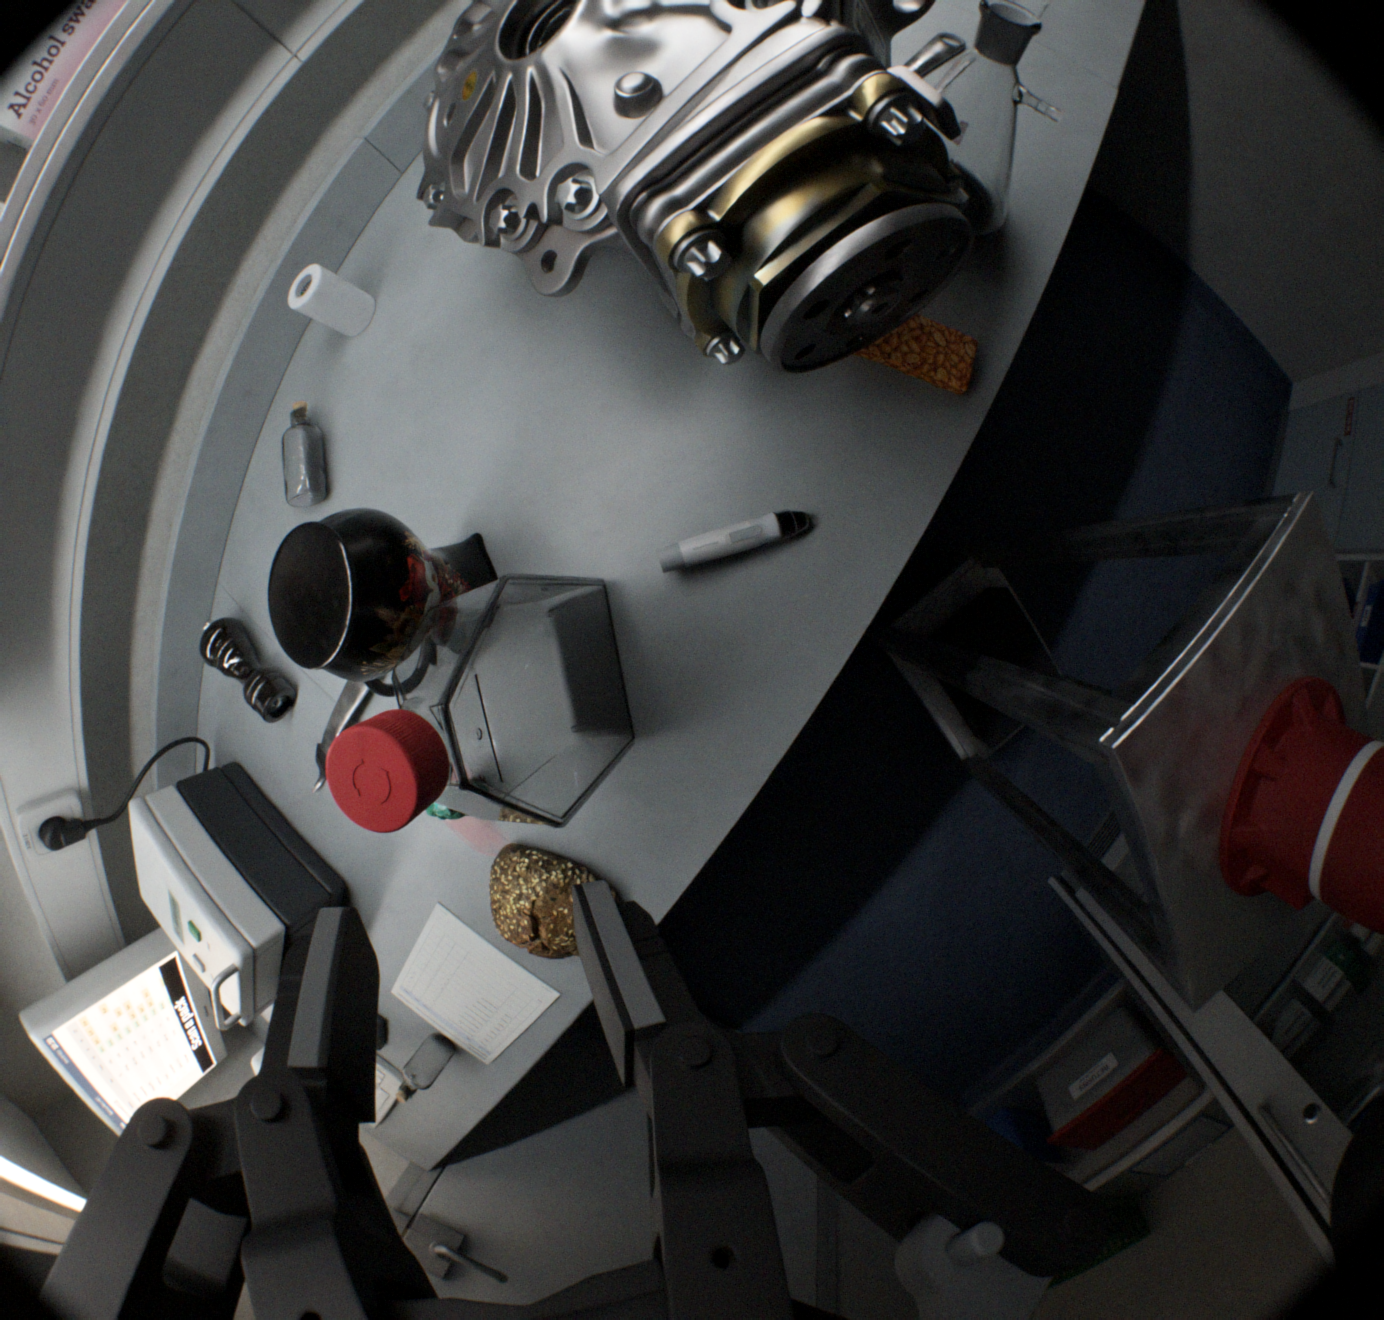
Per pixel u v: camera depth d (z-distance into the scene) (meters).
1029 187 0.211
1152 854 0.251
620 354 0.301
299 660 0.211
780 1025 1.385
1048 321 0.905
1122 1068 0.657
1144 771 0.244
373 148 0.249
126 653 0.332
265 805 0.427
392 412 0.339
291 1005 0.054
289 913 0.351
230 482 0.367
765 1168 0.914
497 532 0.338
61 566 0.201
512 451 0.326
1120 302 0.826
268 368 0.333
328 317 0.292
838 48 0.078
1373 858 0.091
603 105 0.124
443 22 0.180
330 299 0.277
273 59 0.101
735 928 1.348
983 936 1.212
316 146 0.212
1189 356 0.795
